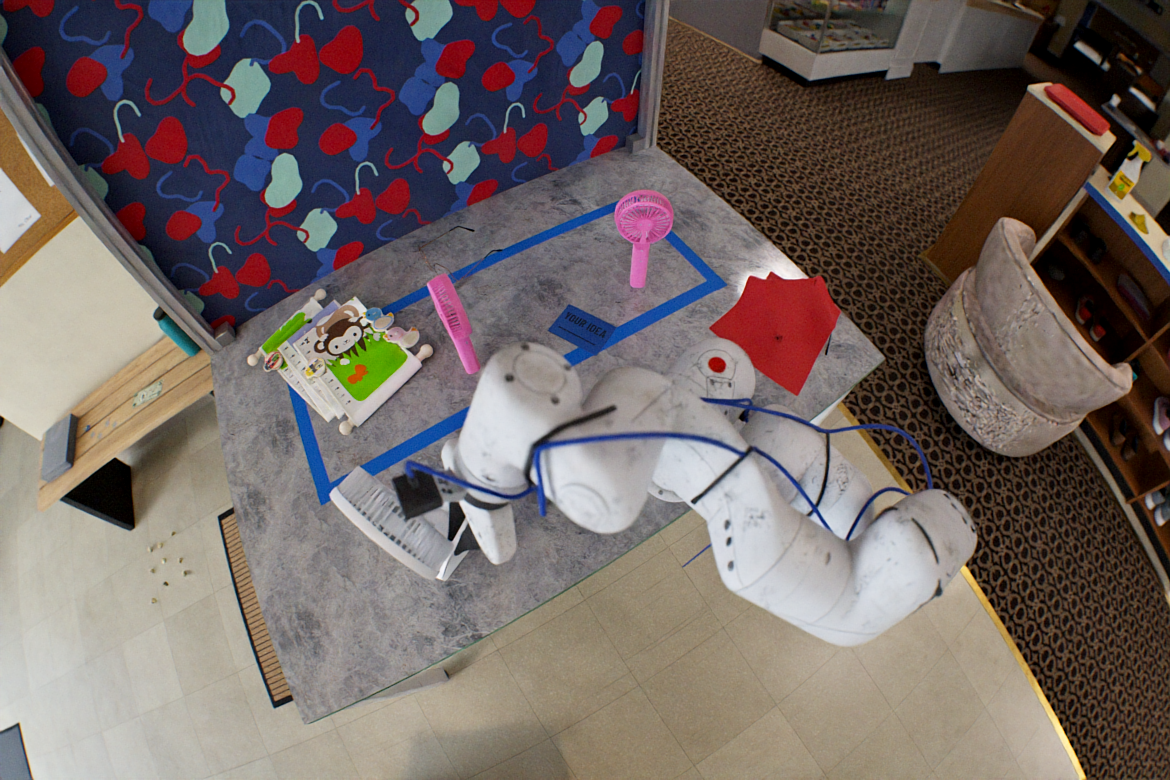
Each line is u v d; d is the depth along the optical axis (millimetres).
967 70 3711
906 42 2897
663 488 753
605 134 1152
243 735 1079
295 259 925
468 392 854
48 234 790
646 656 1269
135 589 1281
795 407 830
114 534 1381
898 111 2870
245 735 1080
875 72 3131
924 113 2912
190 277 779
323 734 1118
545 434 314
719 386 497
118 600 1248
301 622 648
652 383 378
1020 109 1226
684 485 480
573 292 962
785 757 1090
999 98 3412
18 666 985
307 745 1093
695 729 1155
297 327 914
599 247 1024
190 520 1439
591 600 1354
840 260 2021
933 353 1599
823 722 1132
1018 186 1412
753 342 891
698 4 3855
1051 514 1381
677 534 1448
